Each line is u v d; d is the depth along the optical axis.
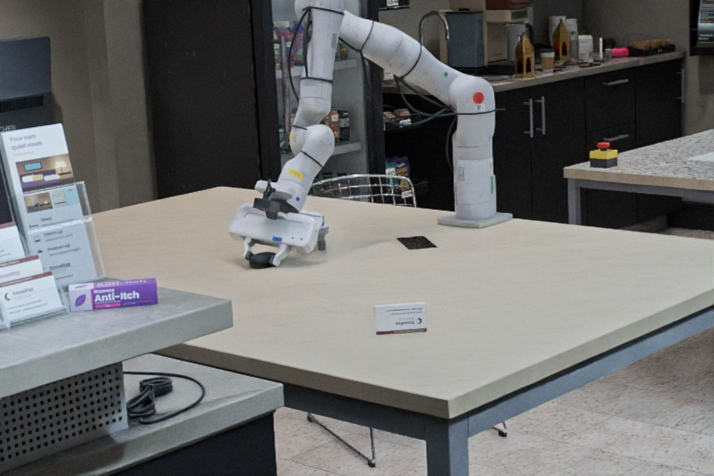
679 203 7.728
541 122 6.739
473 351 2.471
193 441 2.239
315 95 3.272
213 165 5.550
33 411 2.053
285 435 4.874
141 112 5.777
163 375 2.436
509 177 6.597
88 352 1.873
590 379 2.534
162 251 3.392
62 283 2.142
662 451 4.555
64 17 5.760
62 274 2.144
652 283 2.867
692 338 5.751
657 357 5.526
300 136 3.270
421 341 2.546
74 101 5.813
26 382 1.807
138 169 5.793
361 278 3.030
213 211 3.857
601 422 4.846
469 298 2.823
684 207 7.744
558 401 5.079
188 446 2.235
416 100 6.521
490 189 3.506
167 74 5.630
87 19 5.668
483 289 2.887
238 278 3.086
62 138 2.177
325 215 3.725
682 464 4.438
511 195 6.621
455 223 3.507
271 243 3.205
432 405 2.249
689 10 7.445
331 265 3.162
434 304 2.792
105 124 5.710
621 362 2.604
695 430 4.725
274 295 2.924
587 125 7.020
